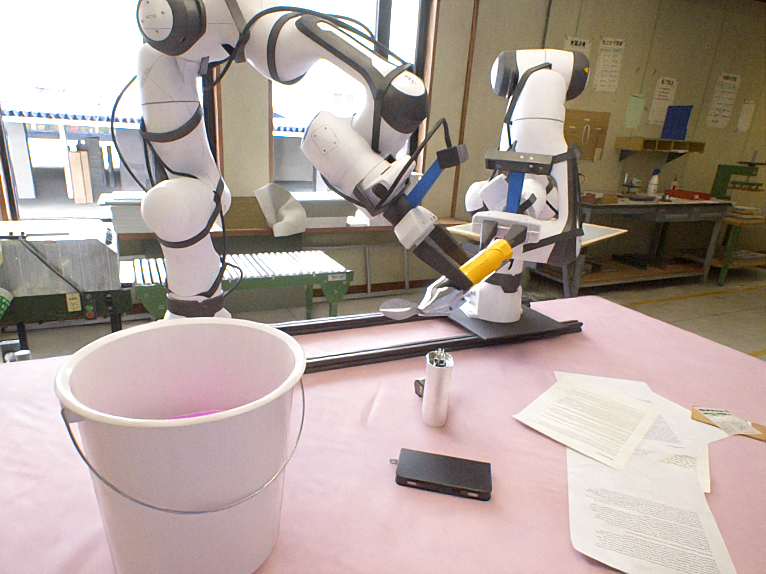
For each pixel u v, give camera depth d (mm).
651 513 775
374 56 789
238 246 3442
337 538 692
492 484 817
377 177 767
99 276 2165
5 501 724
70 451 836
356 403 1030
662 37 4543
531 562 673
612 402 1092
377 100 760
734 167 4968
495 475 839
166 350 714
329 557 661
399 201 790
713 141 5284
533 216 1031
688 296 4473
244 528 587
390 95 754
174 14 810
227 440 522
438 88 3774
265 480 590
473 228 1017
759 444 976
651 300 4296
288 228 3253
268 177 3446
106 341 645
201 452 513
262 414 545
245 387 745
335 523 718
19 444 847
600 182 4786
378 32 3552
